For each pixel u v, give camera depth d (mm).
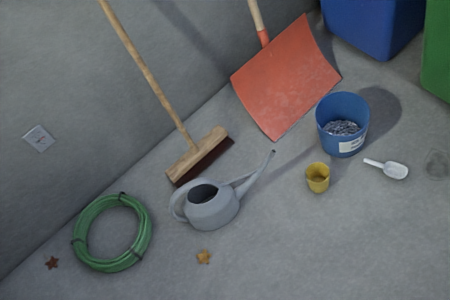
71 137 1835
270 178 2039
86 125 1851
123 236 2039
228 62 2229
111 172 2122
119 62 1776
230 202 1883
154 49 1858
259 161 2088
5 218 1850
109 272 1973
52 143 1780
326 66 2204
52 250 2071
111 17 1495
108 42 1687
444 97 2008
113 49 1721
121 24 1680
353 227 1871
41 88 1610
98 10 1582
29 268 2051
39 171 1826
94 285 1959
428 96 2084
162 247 1982
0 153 1653
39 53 1527
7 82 1510
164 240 1995
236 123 2205
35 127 1684
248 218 1971
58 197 1984
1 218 1836
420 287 1721
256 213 1975
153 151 2217
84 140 1891
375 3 1889
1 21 1381
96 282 1963
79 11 1536
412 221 1839
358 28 2114
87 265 2007
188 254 1946
